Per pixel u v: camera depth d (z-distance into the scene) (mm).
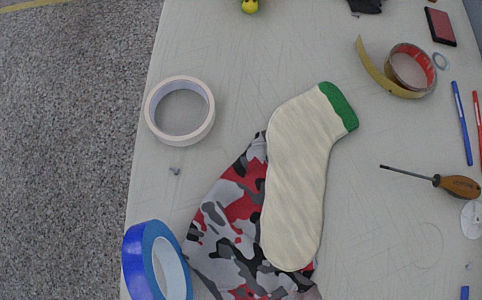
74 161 1234
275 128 453
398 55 502
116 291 1105
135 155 453
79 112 1290
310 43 503
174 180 444
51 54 1372
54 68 1350
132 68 1343
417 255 416
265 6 522
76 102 1302
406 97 476
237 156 453
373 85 485
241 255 403
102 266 1128
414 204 436
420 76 492
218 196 425
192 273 412
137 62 1350
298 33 508
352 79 487
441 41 507
